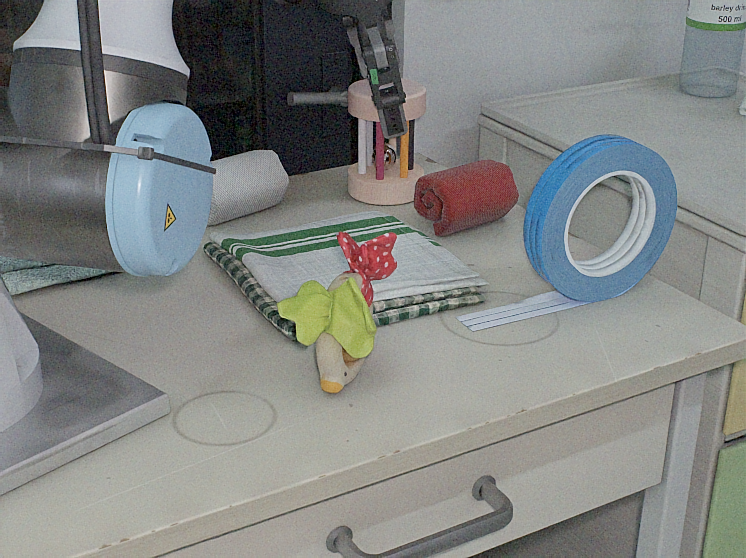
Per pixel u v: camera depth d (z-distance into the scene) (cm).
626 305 85.1
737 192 102.5
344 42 120.6
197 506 62.2
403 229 94.4
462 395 73.1
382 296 82.0
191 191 59.7
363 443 68.0
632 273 86.2
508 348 78.9
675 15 138.8
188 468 65.5
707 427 102.9
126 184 54.7
